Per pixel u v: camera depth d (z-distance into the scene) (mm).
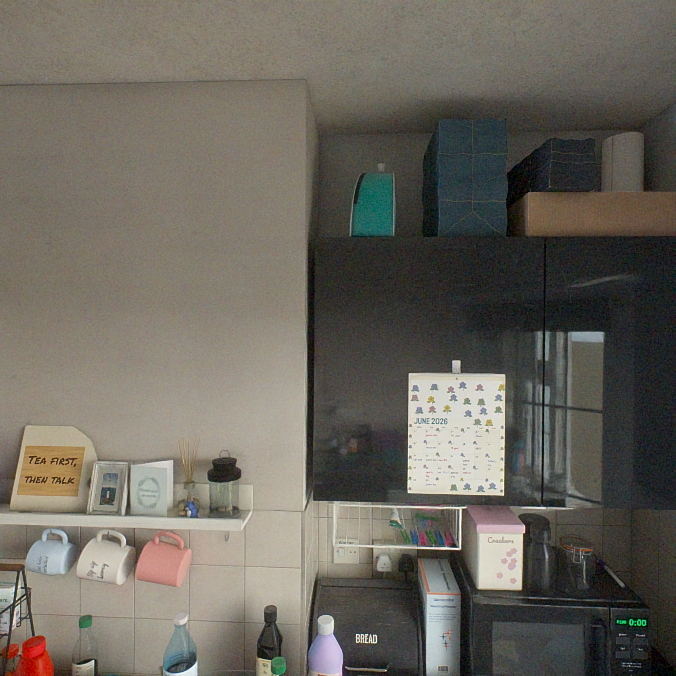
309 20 990
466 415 1224
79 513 1191
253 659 1230
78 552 1252
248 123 1225
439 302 1233
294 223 1221
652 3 932
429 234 1390
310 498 1322
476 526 1227
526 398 1224
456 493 1227
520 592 1218
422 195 1501
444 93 1286
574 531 1517
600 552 1513
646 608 1154
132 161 1242
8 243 1262
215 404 1236
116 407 1250
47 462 1229
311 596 1366
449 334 1233
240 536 1229
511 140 1523
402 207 1543
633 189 1377
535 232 1238
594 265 1212
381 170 1317
